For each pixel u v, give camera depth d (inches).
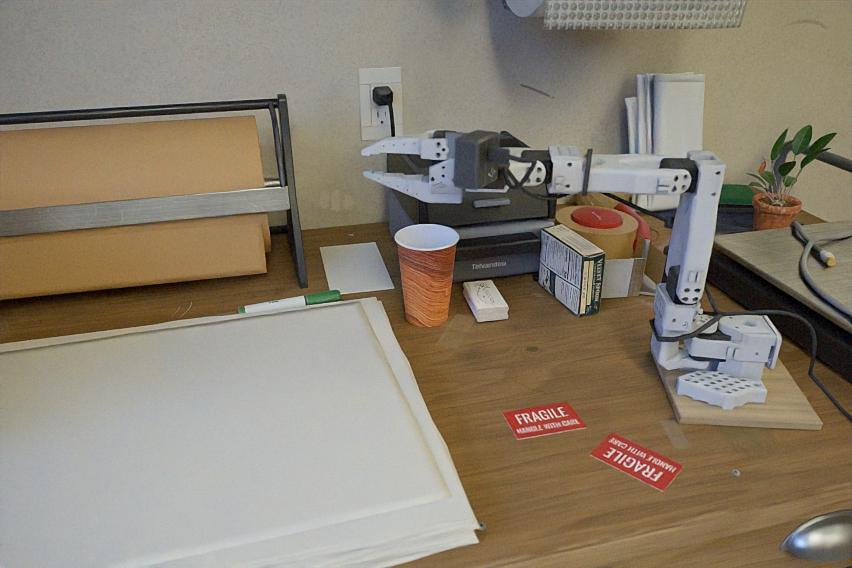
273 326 32.56
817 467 25.76
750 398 28.43
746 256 36.81
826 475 25.38
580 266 34.62
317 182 45.94
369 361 29.91
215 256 36.82
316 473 23.73
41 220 33.32
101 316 36.07
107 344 31.18
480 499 24.36
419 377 31.04
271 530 21.47
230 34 40.66
